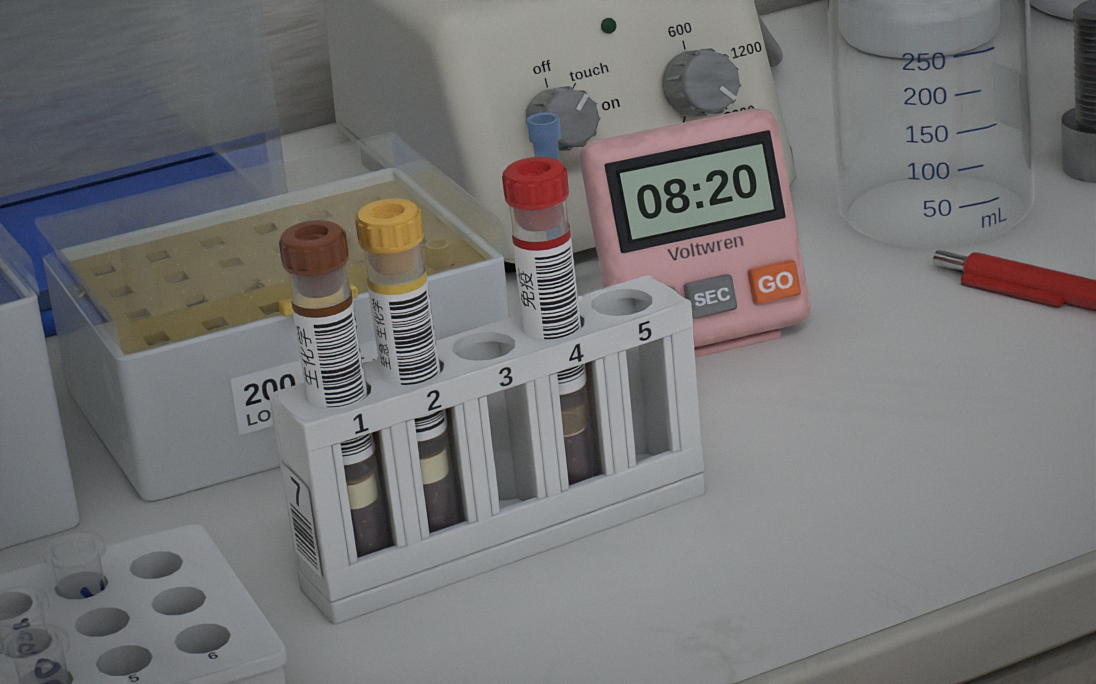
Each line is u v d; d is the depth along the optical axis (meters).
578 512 0.751
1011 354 0.838
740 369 0.845
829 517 0.754
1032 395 0.812
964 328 0.858
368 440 0.714
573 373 0.740
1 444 0.761
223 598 0.688
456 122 0.914
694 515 0.762
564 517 0.749
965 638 0.703
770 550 0.740
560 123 0.904
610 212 0.841
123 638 0.672
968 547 0.732
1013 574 0.716
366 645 0.710
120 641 0.671
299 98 1.081
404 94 0.949
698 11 0.945
